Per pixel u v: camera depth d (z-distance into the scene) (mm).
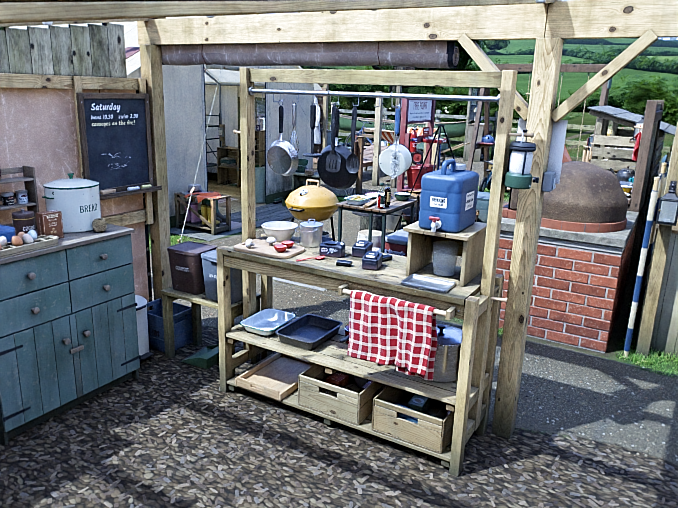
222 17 3323
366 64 3015
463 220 2560
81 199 3027
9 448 2735
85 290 2983
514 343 2804
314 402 2983
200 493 2472
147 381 3388
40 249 2735
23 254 2651
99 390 3230
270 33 3183
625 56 2344
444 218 2527
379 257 2782
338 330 3226
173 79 6640
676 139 3512
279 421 3022
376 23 2861
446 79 2499
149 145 3716
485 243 2543
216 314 4410
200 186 6884
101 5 633
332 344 3096
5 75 2916
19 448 2734
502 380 2876
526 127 2563
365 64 3017
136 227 3856
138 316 3552
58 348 2902
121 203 3720
